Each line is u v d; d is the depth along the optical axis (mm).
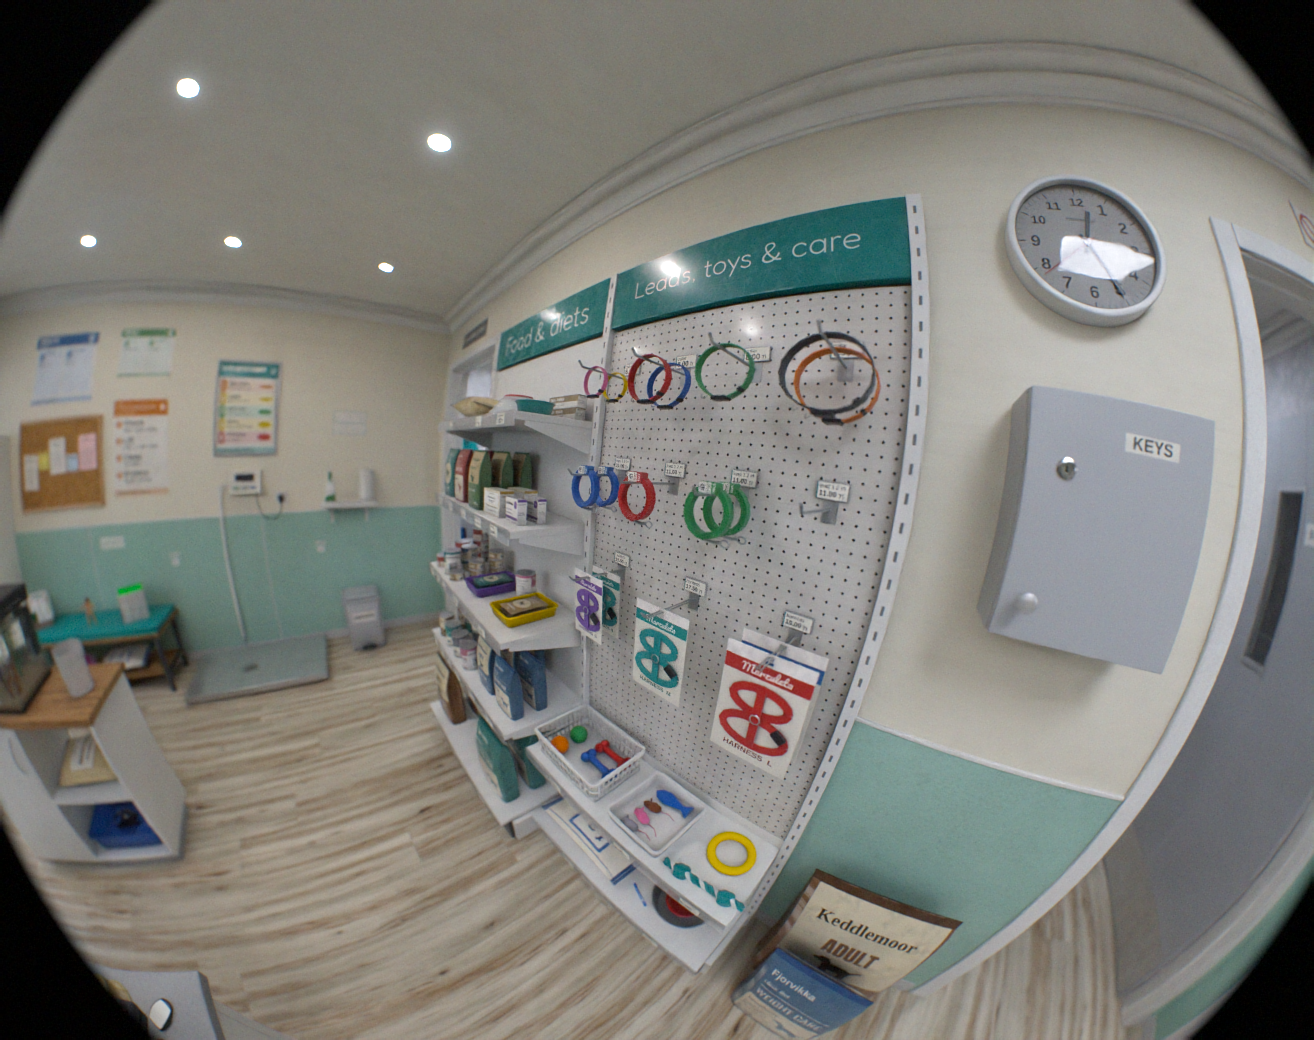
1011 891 332
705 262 723
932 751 509
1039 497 329
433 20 220
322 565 1829
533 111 570
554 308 1149
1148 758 221
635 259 947
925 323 452
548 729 1075
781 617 686
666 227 859
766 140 604
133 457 693
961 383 473
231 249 684
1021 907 302
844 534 597
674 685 728
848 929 442
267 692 1196
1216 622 166
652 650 762
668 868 627
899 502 515
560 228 1137
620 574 994
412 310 1911
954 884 423
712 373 756
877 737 585
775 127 572
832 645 617
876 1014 352
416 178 746
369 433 1971
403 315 1911
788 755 558
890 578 529
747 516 656
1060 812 317
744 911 731
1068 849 280
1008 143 292
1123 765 255
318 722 1191
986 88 254
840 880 512
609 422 990
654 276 828
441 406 2347
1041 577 329
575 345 1089
